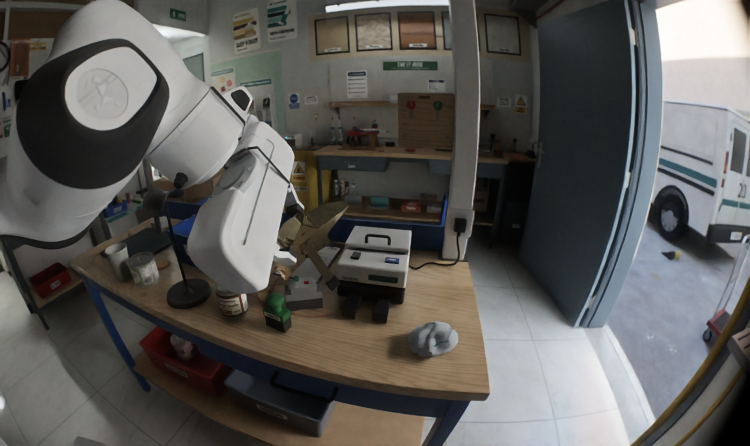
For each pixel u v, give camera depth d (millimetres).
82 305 1759
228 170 297
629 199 917
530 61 2236
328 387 514
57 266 1771
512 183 2719
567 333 1221
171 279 775
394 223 890
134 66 138
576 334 1182
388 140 3036
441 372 429
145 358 1134
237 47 3400
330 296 693
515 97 2424
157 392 1142
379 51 2837
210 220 227
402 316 597
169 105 184
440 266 779
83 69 105
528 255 1972
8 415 611
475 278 2016
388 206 2995
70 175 105
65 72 94
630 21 619
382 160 2561
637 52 669
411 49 2701
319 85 3209
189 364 1133
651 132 745
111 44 122
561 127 1481
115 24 144
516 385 1022
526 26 2115
